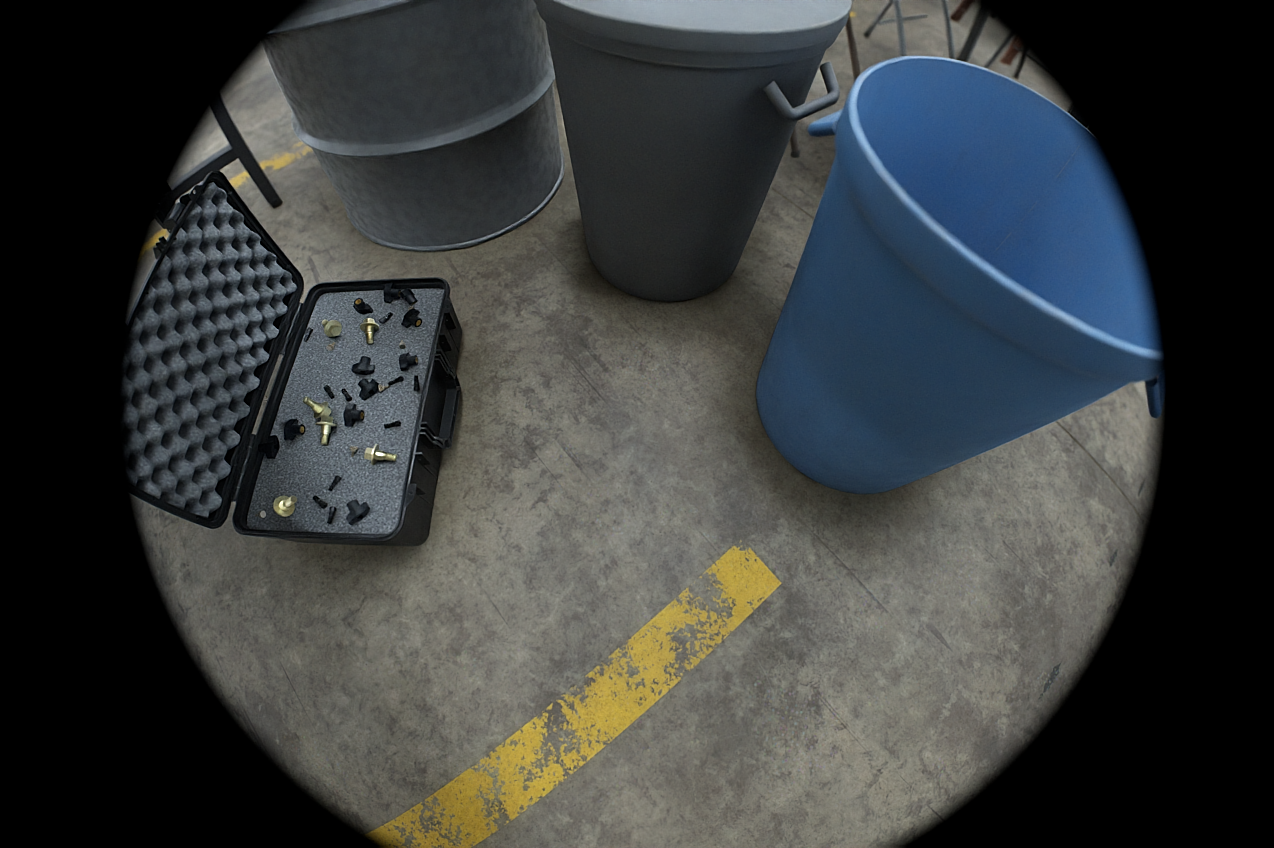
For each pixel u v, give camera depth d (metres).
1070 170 0.542
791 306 0.668
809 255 0.586
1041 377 0.382
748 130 0.648
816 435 0.715
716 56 0.523
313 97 0.735
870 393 0.550
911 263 0.384
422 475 0.743
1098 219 0.532
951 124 0.595
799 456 0.808
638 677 0.689
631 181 0.739
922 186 0.688
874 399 0.551
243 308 0.697
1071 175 0.545
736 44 0.506
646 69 0.557
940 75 0.534
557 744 0.639
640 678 0.688
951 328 0.399
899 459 0.634
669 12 0.497
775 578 0.766
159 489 0.500
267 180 1.089
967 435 0.518
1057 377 0.373
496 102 0.856
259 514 0.641
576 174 0.849
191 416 0.569
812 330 0.598
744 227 0.892
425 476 0.757
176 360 0.547
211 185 0.581
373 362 0.787
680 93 0.579
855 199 0.423
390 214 0.986
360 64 0.681
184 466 0.555
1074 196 0.555
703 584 0.758
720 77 0.558
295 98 0.757
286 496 0.656
